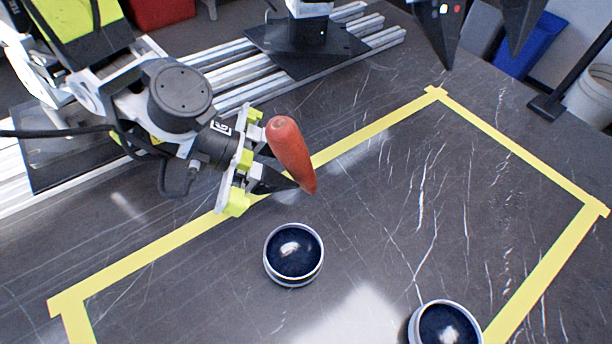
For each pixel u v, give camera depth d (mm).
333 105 622
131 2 2122
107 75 329
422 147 569
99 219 443
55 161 454
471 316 358
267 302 391
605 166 571
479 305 405
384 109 625
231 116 585
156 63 296
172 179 492
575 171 559
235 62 686
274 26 702
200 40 2273
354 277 418
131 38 336
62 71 392
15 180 437
